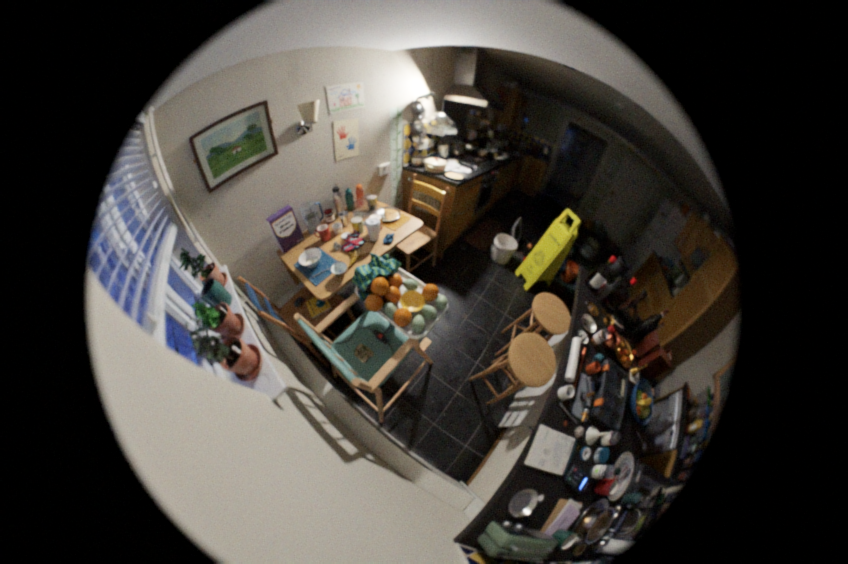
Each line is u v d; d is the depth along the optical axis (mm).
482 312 1834
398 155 1538
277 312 1208
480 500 645
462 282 2033
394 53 702
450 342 1651
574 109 1826
